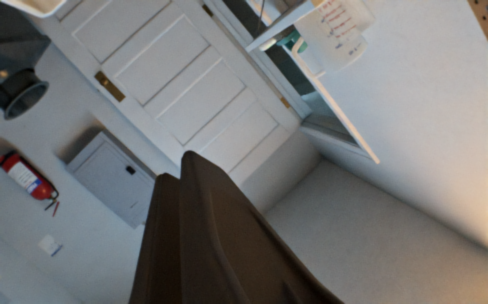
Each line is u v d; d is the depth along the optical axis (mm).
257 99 1969
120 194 1932
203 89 1872
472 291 901
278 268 61
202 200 55
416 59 576
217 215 57
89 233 2068
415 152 905
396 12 521
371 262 1307
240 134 1980
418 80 623
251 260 56
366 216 1554
